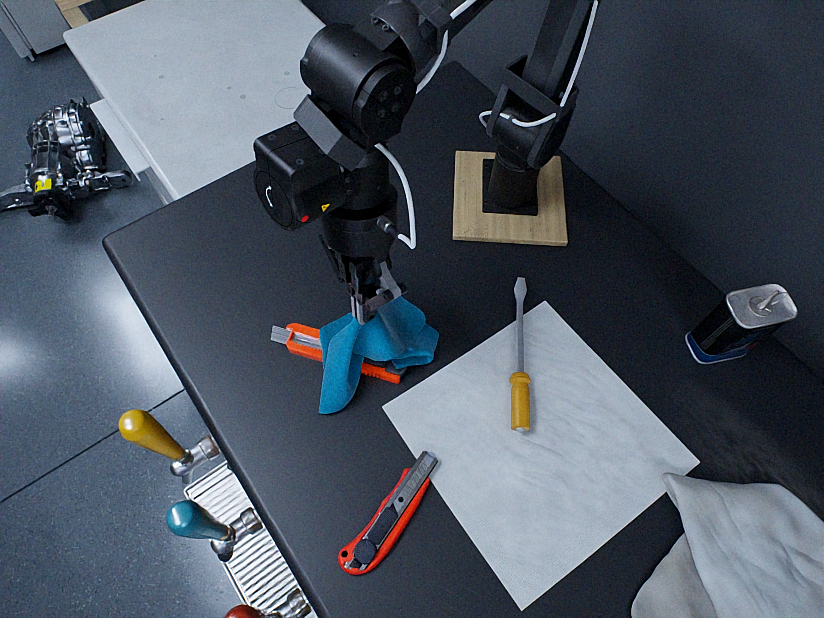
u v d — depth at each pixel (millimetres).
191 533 594
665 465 652
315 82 420
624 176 937
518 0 922
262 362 712
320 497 634
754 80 676
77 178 2057
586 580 596
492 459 655
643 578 597
